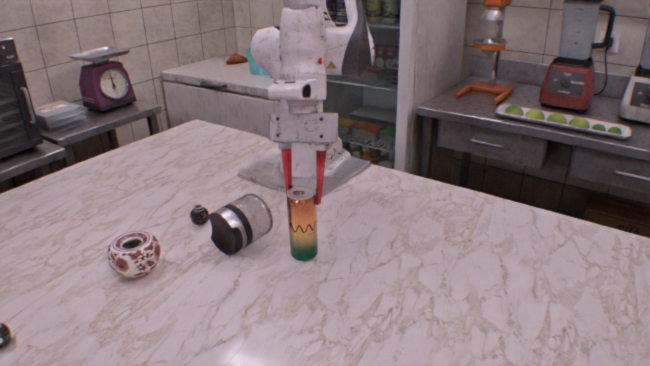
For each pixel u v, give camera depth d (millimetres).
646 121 1534
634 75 1528
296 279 881
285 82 808
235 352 718
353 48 872
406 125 1852
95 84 1989
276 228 1048
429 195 1167
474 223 1041
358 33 874
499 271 880
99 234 1043
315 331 756
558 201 2202
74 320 785
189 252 971
